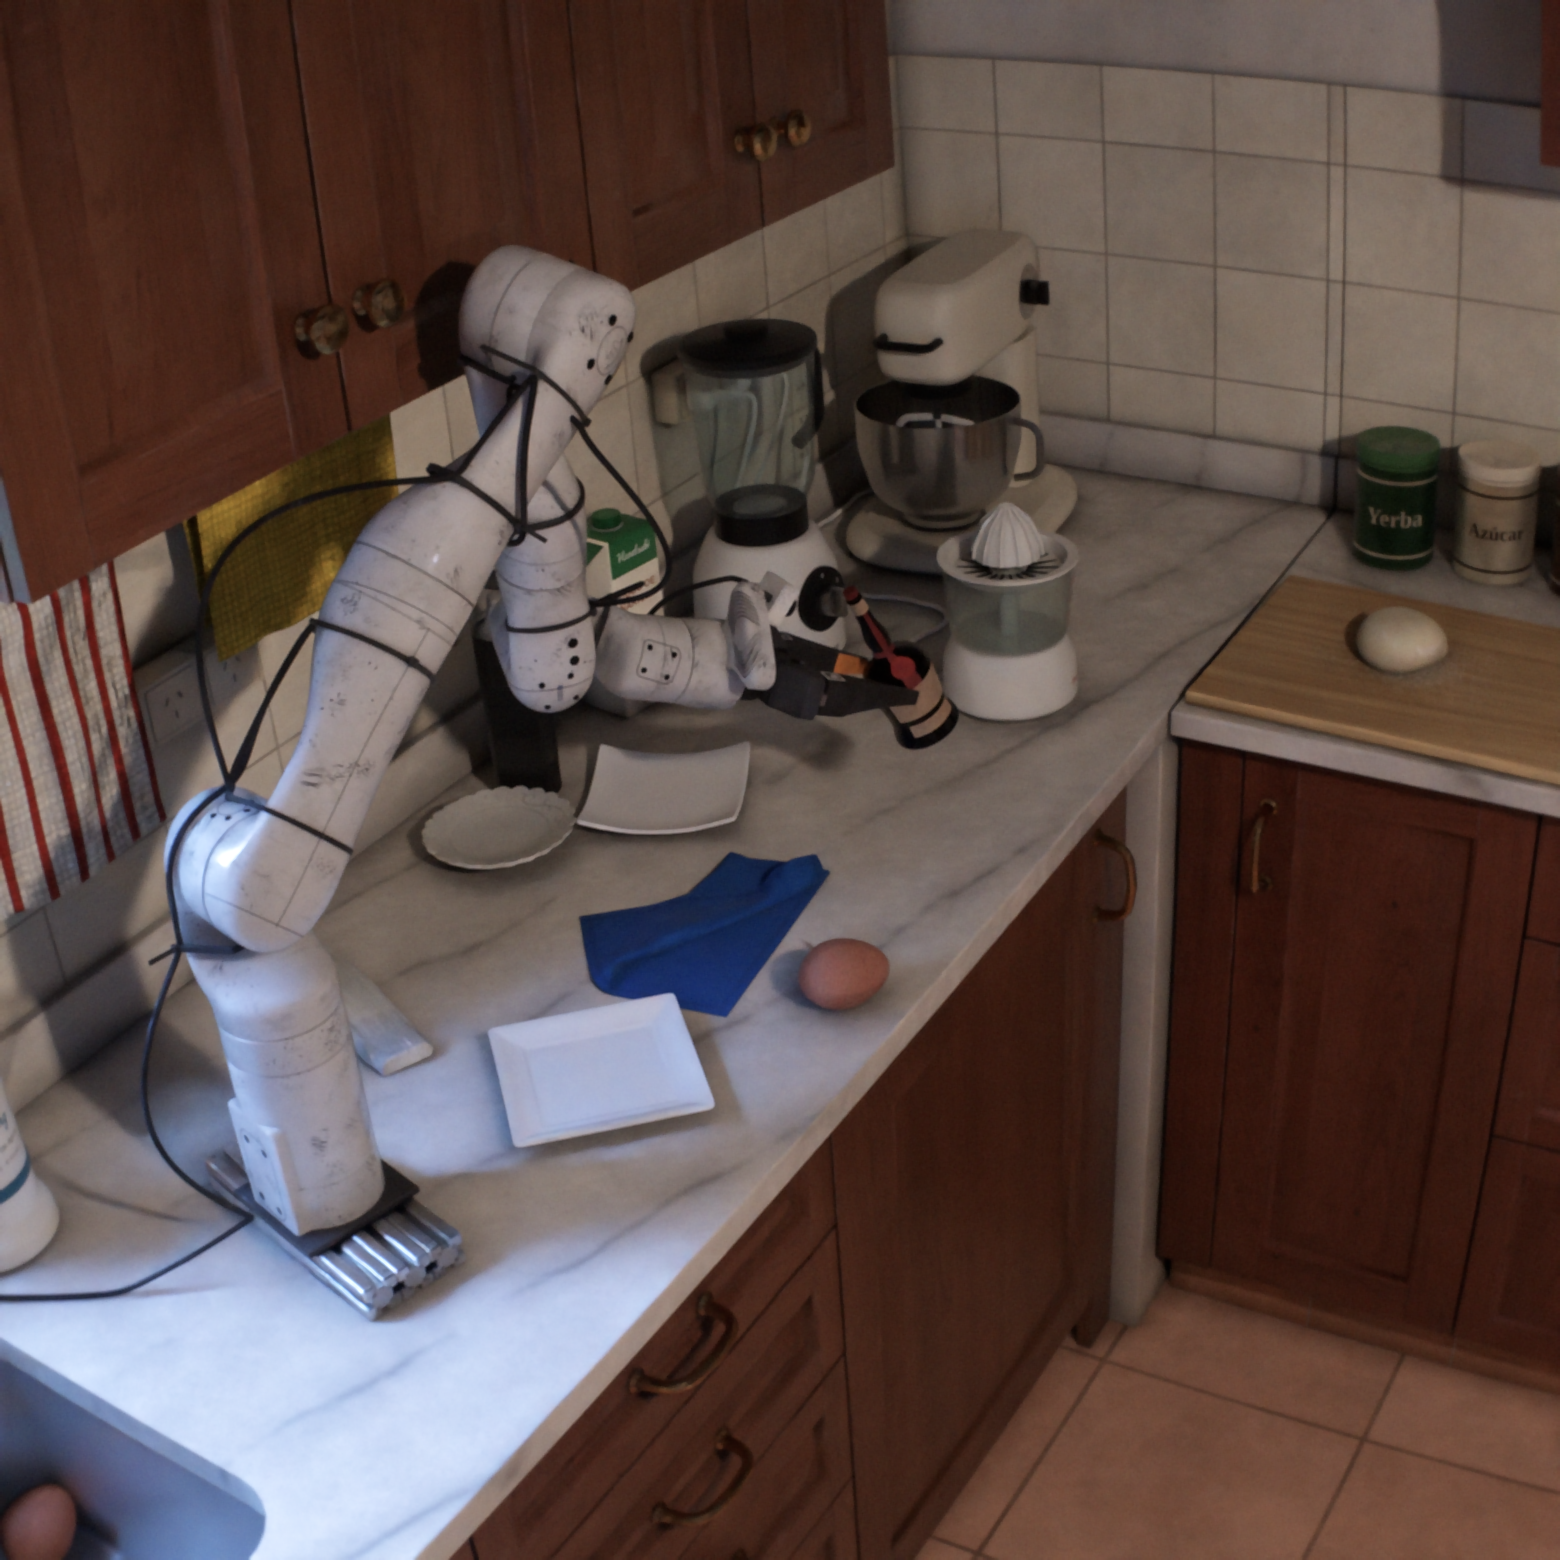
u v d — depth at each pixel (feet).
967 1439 7.169
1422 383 7.918
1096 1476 7.631
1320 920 7.126
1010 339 8.041
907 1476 6.703
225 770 4.295
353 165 4.393
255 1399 4.394
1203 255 8.185
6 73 3.517
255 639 5.619
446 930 6.065
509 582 5.022
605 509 6.991
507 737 6.594
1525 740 6.440
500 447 4.365
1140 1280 8.224
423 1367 4.468
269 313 4.279
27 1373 4.607
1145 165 8.135
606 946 5.922
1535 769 6.287
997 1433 7.413
